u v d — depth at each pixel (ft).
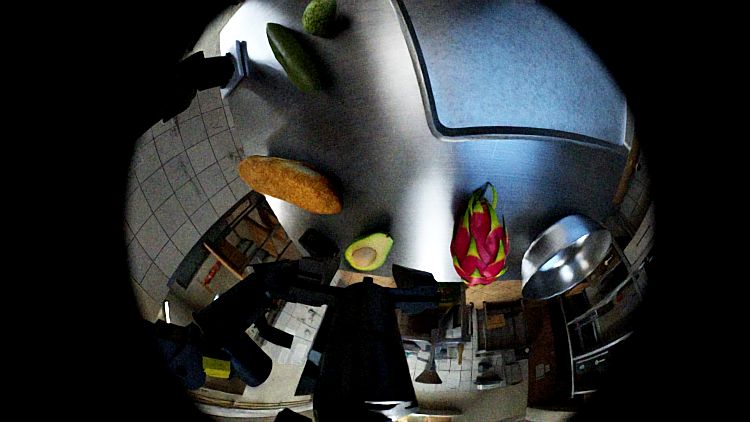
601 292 1.614
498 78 0.305
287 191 0.648
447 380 5.208
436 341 3.022
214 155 1.892
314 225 1.026
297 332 4.418
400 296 0.523
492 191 0.603
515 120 0.381
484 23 0.170
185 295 3.724
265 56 0.316
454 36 0.247
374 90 0.447
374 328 0.275
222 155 2.108
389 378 0.168
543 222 0.610
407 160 0.613
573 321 1.930
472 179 0.596
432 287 0.520
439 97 0.418
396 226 0.866
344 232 0.998
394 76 0.401
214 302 0.298
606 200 0.332
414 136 0.541
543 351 4.279
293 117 0.550
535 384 2.937
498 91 0.338
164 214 0.827
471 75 0.333
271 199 0.958
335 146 0.627
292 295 0.449
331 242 1.110
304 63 0.311
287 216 1.039
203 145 1.532
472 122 0.445
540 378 3.048
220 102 1.541
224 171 2.257
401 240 0.931
